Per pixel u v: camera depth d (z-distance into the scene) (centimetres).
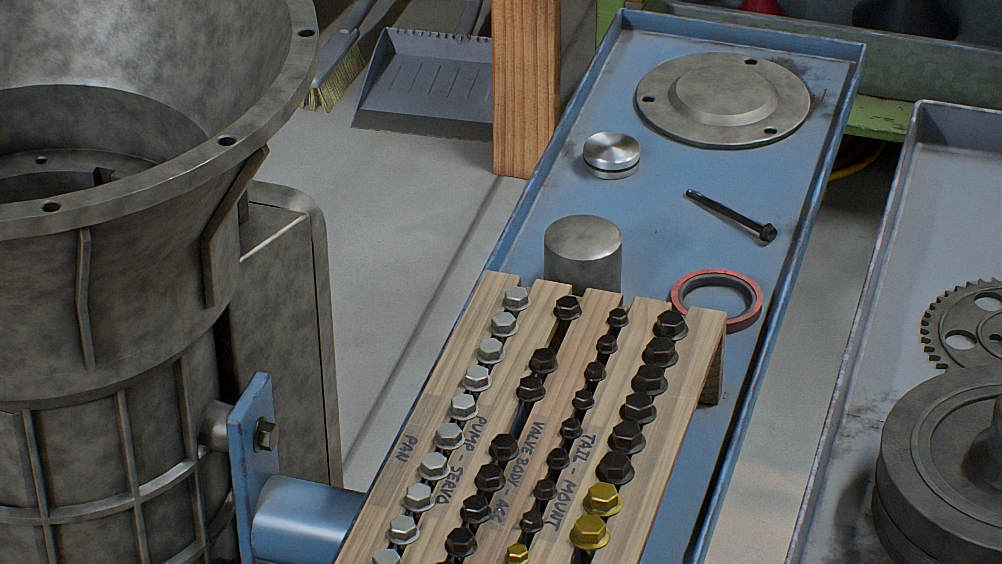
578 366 130.9
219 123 153.4
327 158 315.8
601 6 289.2
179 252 142.9
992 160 167.1
